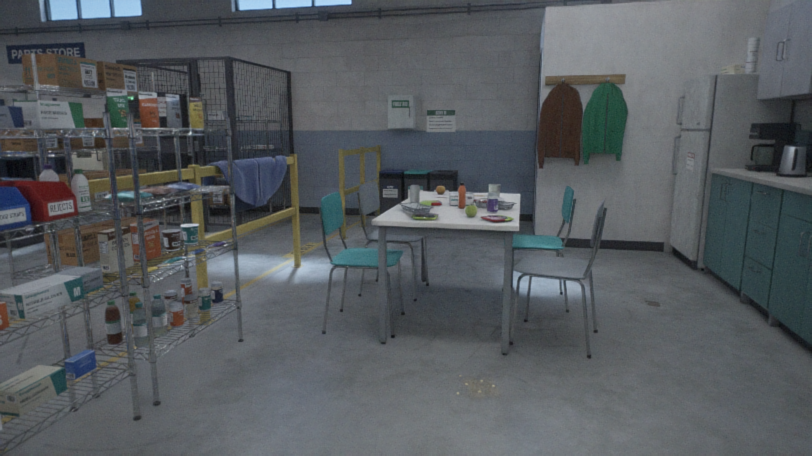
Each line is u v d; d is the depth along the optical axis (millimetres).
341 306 3570
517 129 6907
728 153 4375
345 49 7220
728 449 2041
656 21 4980
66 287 1914
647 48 5038
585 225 5456
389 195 6955
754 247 3537
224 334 3185
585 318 2827
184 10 7638
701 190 4471
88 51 8104
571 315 3506
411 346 3007
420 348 2979
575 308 3643
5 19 8329
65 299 1913
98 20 7972
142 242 2233
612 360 2824
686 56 4977
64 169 8541
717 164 4408
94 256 4309
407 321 3398
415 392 2481
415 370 2708
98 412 2310
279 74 7493
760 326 3311
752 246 3567
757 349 2966
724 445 2067
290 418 2259
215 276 4442
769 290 3309
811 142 3978
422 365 2765
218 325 3332
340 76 7303
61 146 4120
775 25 3940
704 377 2632
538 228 5568
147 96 2407
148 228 2564
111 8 7988
